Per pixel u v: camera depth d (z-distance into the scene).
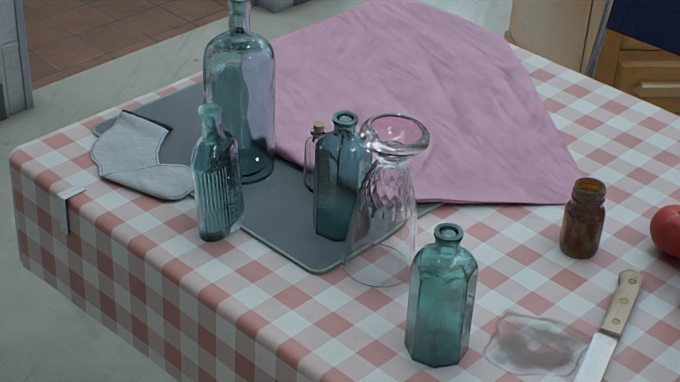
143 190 1.503
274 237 1.436
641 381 1.255
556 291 1.376
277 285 1.366
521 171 1.580
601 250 1.445
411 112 1.696
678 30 2.201
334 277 1.382
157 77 3.303
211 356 1.383
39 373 2.311
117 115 1.658
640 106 1.742
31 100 3.127
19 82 3.080
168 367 1.468
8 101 3.080
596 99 1.754
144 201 1.495
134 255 1.426
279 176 1.546
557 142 1.645
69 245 1.535
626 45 2.585
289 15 3.656
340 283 1.374
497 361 1.273
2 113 3.078
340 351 1.277
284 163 1.572
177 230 1.447
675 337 1.316
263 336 1.296
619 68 2.618
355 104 1.703
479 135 1.653
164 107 1.681
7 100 3.076
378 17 1.949
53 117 3.106
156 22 3.584
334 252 1.415
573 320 1.334
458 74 1.797
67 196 1.495
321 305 1.340
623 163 1.611
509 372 1.259
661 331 1.324
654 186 1.566
